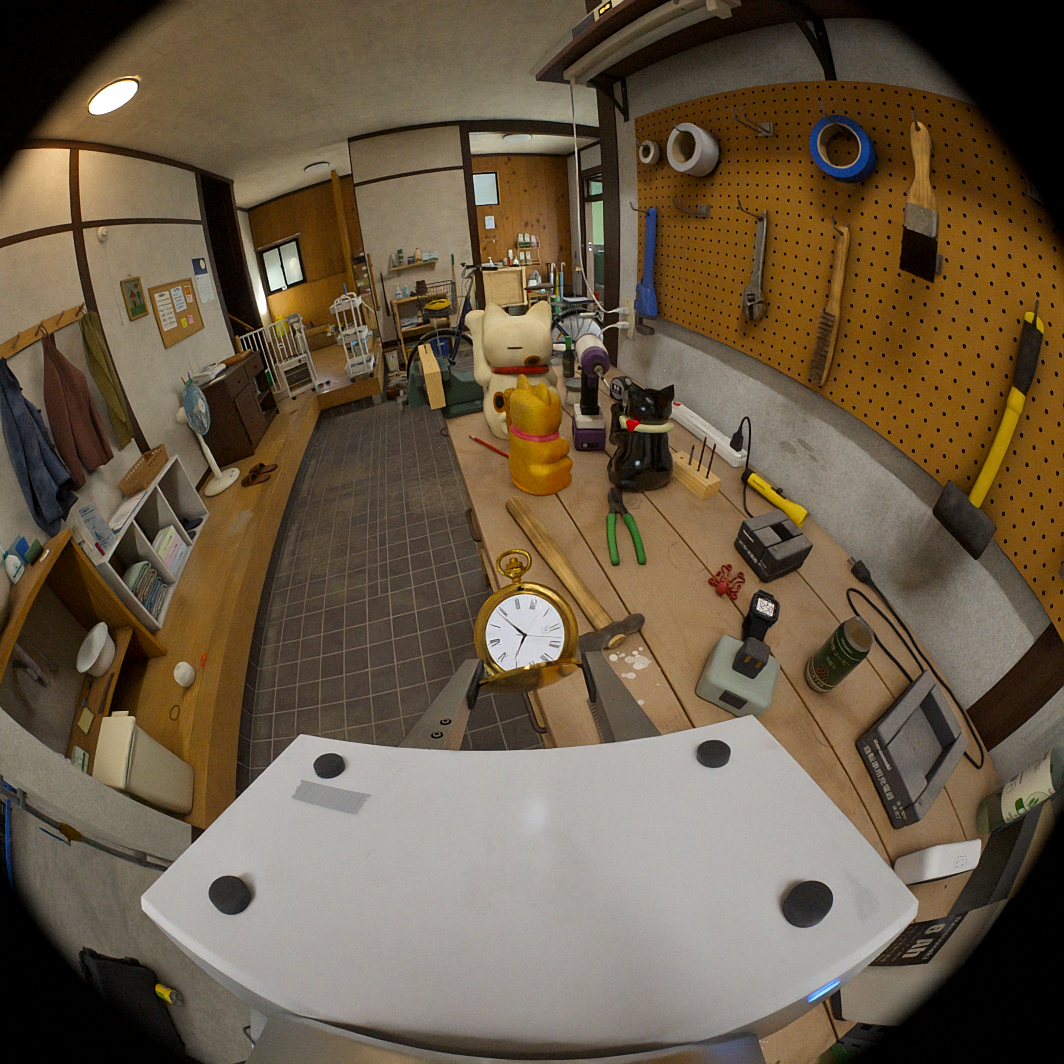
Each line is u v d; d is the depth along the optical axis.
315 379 3.332
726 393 0.730
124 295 1.082
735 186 0.441
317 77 1.056
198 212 1.715
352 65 1.061
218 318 2.381
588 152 3.823
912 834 0.148
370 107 1.818
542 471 0.632
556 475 0.642
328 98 1.413
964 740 0.160
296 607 1.593
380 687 1.288
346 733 1.145
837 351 0.405
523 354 0.698
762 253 0.456
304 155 2.426
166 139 0.767
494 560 0.559
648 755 0.054
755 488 0.620
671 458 0.624
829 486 0.516
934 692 0.230
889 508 0.392
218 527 1.686
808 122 0.219
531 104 2.286
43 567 0.468
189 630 1.160
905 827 0.161
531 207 4.884
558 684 0.405
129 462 1.305
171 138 0.799
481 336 0.745
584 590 0.476
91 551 0.928
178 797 0.600
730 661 0.347
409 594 1.625
